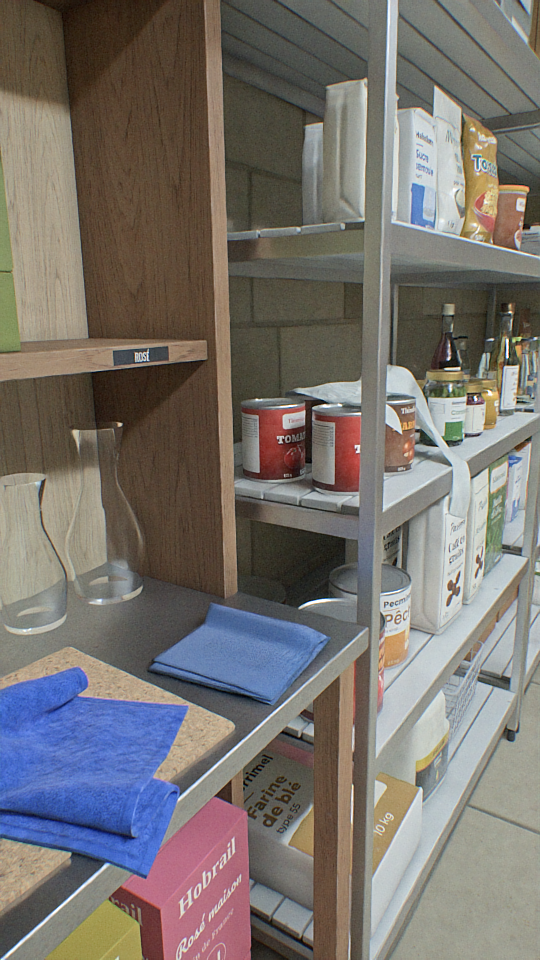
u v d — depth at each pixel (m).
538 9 1.540
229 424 0.892
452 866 1.458
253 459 1.010
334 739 0.869
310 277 1.448
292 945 1.123
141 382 0.935
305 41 1.090
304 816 1.213
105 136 0.874
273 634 0.798
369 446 0.825
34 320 0.894
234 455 1.205
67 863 0.490
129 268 0.901
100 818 0.506
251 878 1.236
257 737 0.648
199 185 0.809
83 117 0.888
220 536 0.916
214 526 0.918
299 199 1.417
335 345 1.636
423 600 1.317
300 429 1.010
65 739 0.620
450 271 1.682
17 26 0.820
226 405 0.881
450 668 1.238
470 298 2.453
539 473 1.675
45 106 0.866
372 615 0.878
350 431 0.912
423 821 1.374
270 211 1.335
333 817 0.900
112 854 0.494
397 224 0.797
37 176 0.870
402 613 1.188
